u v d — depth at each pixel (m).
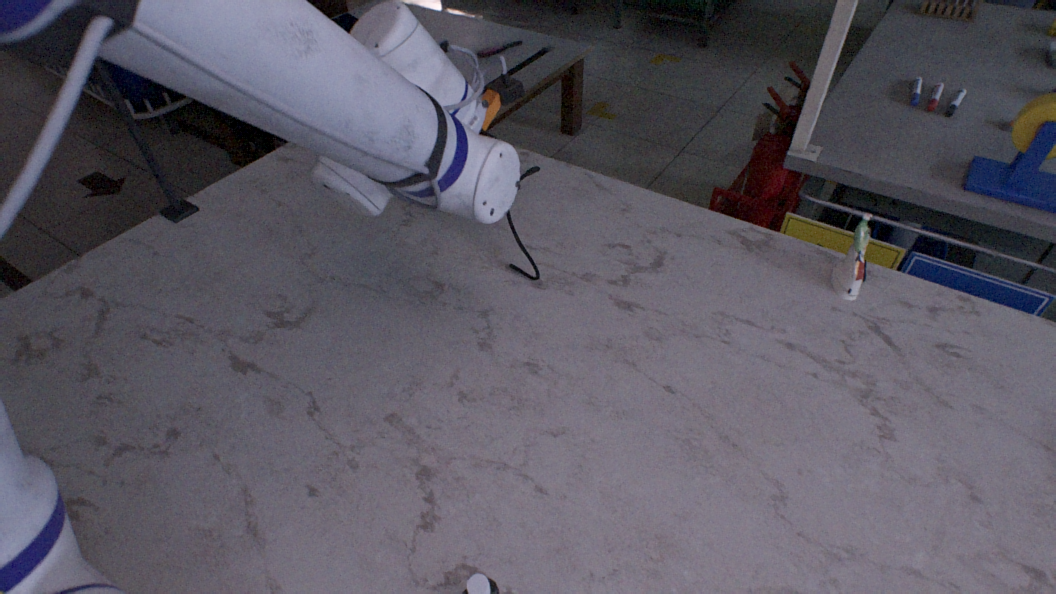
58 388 0.971
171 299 1.116
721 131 2.906
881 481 0.811
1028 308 1.125
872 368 0.949
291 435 0.892
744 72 3.372
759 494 0.802
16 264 2.330
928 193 1.146
